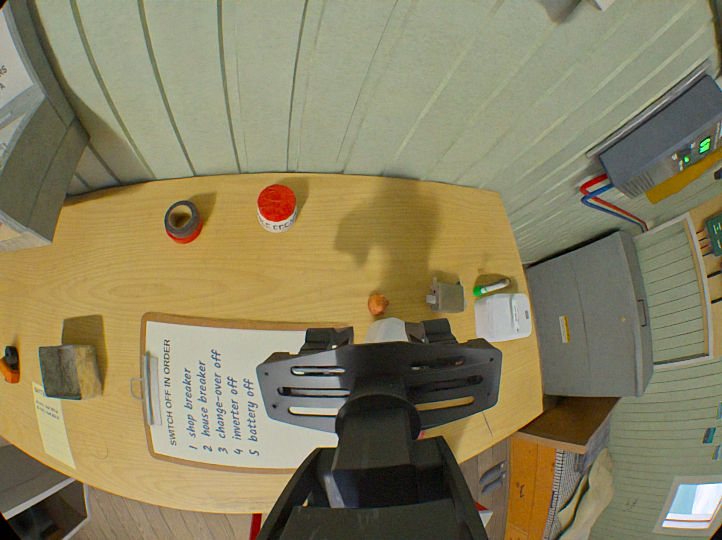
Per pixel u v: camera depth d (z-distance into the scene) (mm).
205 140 286
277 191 324
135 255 276
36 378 127
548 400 1456
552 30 152
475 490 1082
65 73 75
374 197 428
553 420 1163
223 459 230
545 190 571
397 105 295
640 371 754
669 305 799
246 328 302
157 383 234
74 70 82
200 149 299
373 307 348
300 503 53
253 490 228
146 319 256
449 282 421
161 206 310
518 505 989
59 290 201
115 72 125
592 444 843
